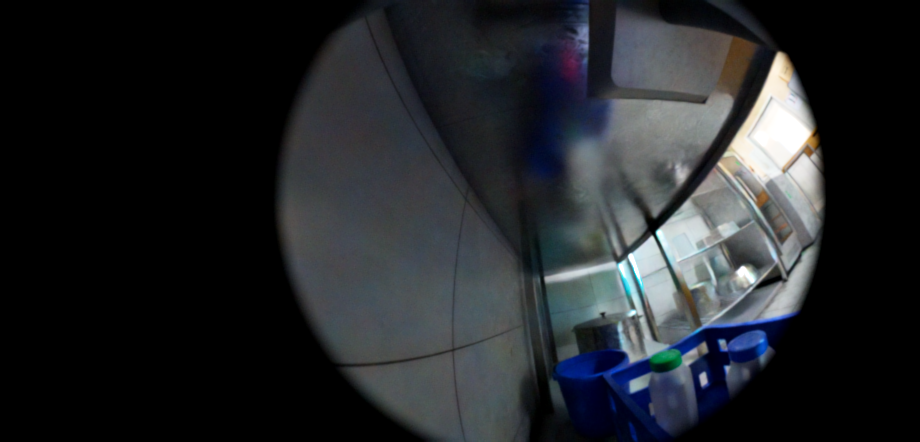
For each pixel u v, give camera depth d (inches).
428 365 3.84
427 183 7.31
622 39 5.53
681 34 4.99
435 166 8.20
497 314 12.29
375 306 3.02
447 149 9.74
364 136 3.64
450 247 8.40
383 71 4.04
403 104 5.57
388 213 4.59
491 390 6.68
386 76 4.26
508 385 8.96
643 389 8.21
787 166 39.28
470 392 5.01
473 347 7.27
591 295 44.75
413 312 4.45
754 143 74.77
